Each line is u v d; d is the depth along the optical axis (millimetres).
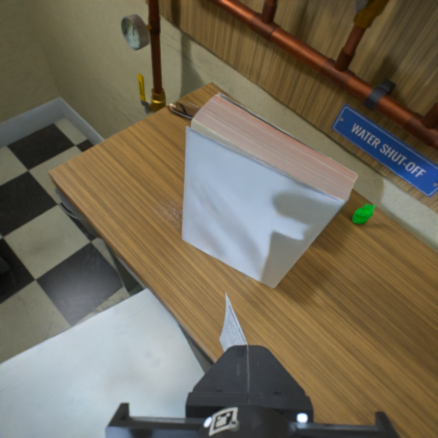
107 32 905
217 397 185
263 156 285
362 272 495
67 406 430
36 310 1168
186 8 614
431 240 546
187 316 434
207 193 360
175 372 465
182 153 574
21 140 1540
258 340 428
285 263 394
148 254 472
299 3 455
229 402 181
